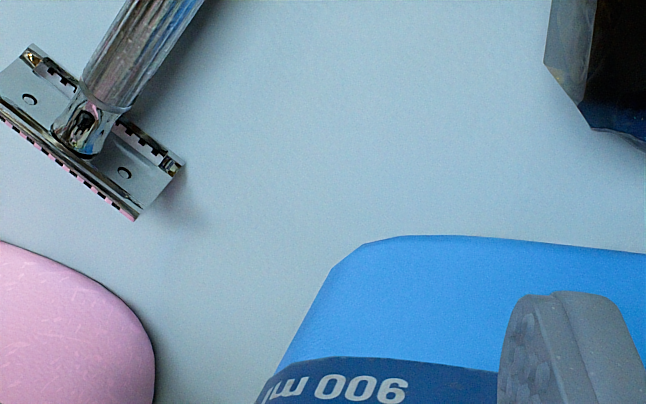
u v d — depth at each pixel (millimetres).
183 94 225
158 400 282
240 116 224
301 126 220
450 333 188
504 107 202
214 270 250
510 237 218
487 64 199
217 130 228
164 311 263
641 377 103
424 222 223
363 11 201
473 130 207
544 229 214
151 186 228
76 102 215
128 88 209
